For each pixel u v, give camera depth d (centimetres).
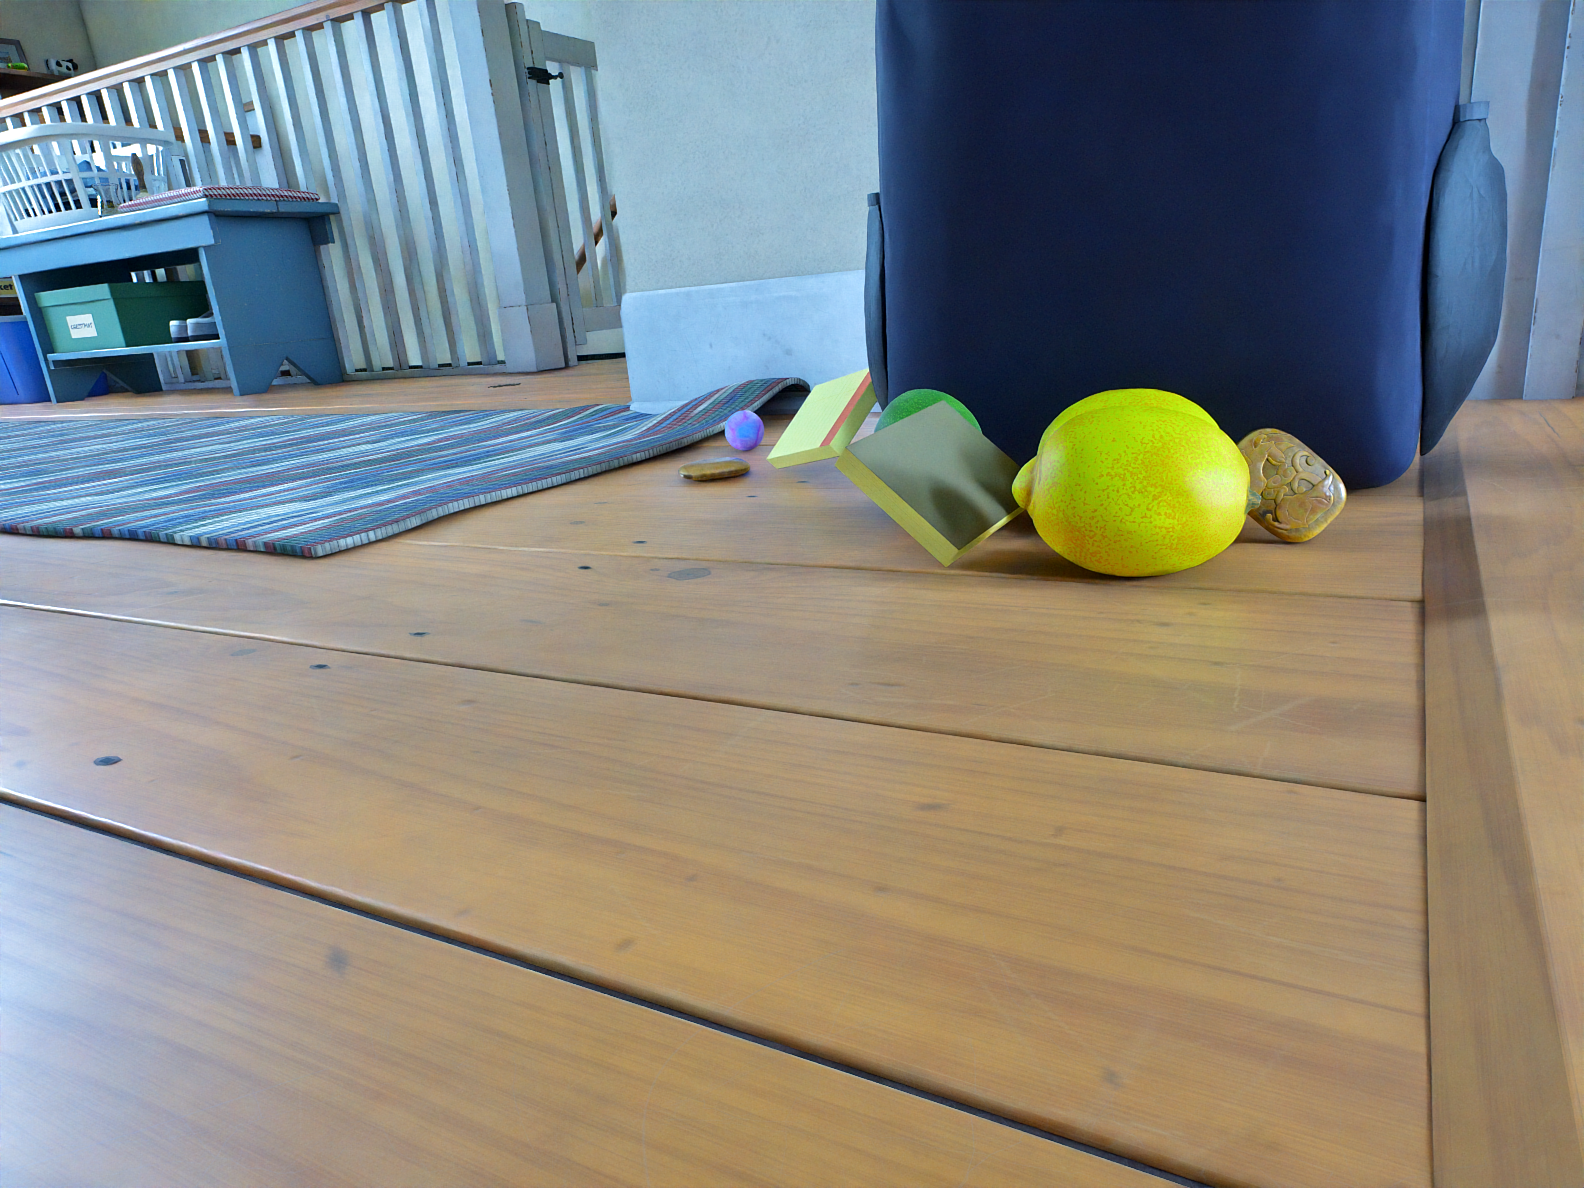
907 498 50.4
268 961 23.7
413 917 24.9
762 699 36.0
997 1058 18.6
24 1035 22.0
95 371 317.8
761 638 42.5
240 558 67.7
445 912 24.8
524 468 90.4
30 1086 20.4
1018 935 22.0
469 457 103.3
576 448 102.7
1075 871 24.1
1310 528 48.4
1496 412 74.8
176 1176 17.9
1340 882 22.8
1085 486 43.0
